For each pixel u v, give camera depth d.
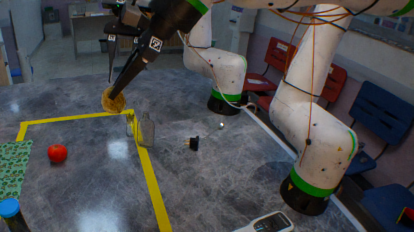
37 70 3.973
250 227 0.531
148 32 0.492
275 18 2.213
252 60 2.762
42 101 1.217
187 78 1.420
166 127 0.990
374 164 1.241
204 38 1.016
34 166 0.814
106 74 1.491
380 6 0.315
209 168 0.790
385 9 0.320
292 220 0.606
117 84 0.550
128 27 0.603
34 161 0.836
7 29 3.551
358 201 1.525
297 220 0.604
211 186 0.725
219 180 0.744
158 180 0.753
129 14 0.413
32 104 1.195
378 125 1.261
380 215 0.953
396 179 1.221
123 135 0.950
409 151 1.124
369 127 1.327
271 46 2.266
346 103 1.579
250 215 0.631
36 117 1.085
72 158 0.845
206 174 0.768
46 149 0.890
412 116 1.040
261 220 0.548
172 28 0.464
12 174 0.781
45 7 5.665
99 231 0.610
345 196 1.603
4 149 0.895
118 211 0.661
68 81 1.422
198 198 0.690
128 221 0.634
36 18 5.136
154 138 0.931
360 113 1.390
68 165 0.816
